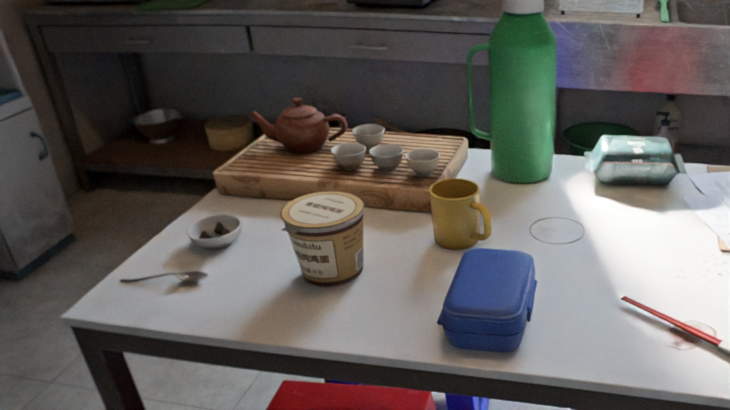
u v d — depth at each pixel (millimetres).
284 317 914
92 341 933
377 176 1207
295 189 1197
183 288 974
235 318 912
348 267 969
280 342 868
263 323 903
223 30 2450
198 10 2414
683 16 2561
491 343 837
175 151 2931
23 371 1922
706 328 896
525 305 853
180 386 1882
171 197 2904
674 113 2684
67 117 2766
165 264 1030
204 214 1170
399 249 1070
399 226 1136
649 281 993
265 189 1208
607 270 1018
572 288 976
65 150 2887
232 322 904
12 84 2228
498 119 1229
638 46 2227
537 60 1160
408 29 2329
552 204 1209
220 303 942
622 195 1240
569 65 2299
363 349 856
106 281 989
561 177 1309
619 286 981
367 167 1241
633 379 809
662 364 832
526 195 1240
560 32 2241
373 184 1178
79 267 2417
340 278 971
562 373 817
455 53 2349
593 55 2268
